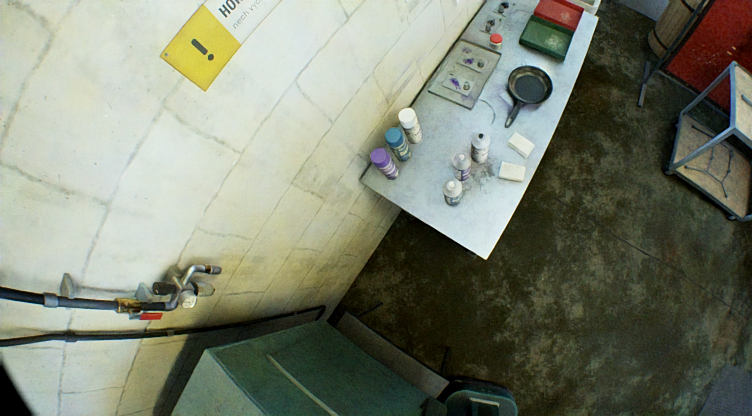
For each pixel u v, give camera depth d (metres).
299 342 0.774
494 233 1.068
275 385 0.539
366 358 0.924
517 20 1.381
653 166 1.765
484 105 1.254
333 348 0.863
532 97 1.216
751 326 1.051
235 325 0.895
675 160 1.587
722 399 0.910
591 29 1.281
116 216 0.416
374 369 0.873
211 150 0.582
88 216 0.356
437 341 1.713
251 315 1.020
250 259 0.875
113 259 0.429
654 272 1.522
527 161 1.133
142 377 0.566
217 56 0.490
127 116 0.378
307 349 0.763
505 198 1.103
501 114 1.224
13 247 0.206
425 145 1.245
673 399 1.109
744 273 1.244
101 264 0.402
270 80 0.640
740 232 1.366
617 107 1.980
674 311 1.374
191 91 0.478
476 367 1.600
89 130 0.319
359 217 1.494
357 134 1.095
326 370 0.711
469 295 1.781
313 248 1.224
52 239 0.287
